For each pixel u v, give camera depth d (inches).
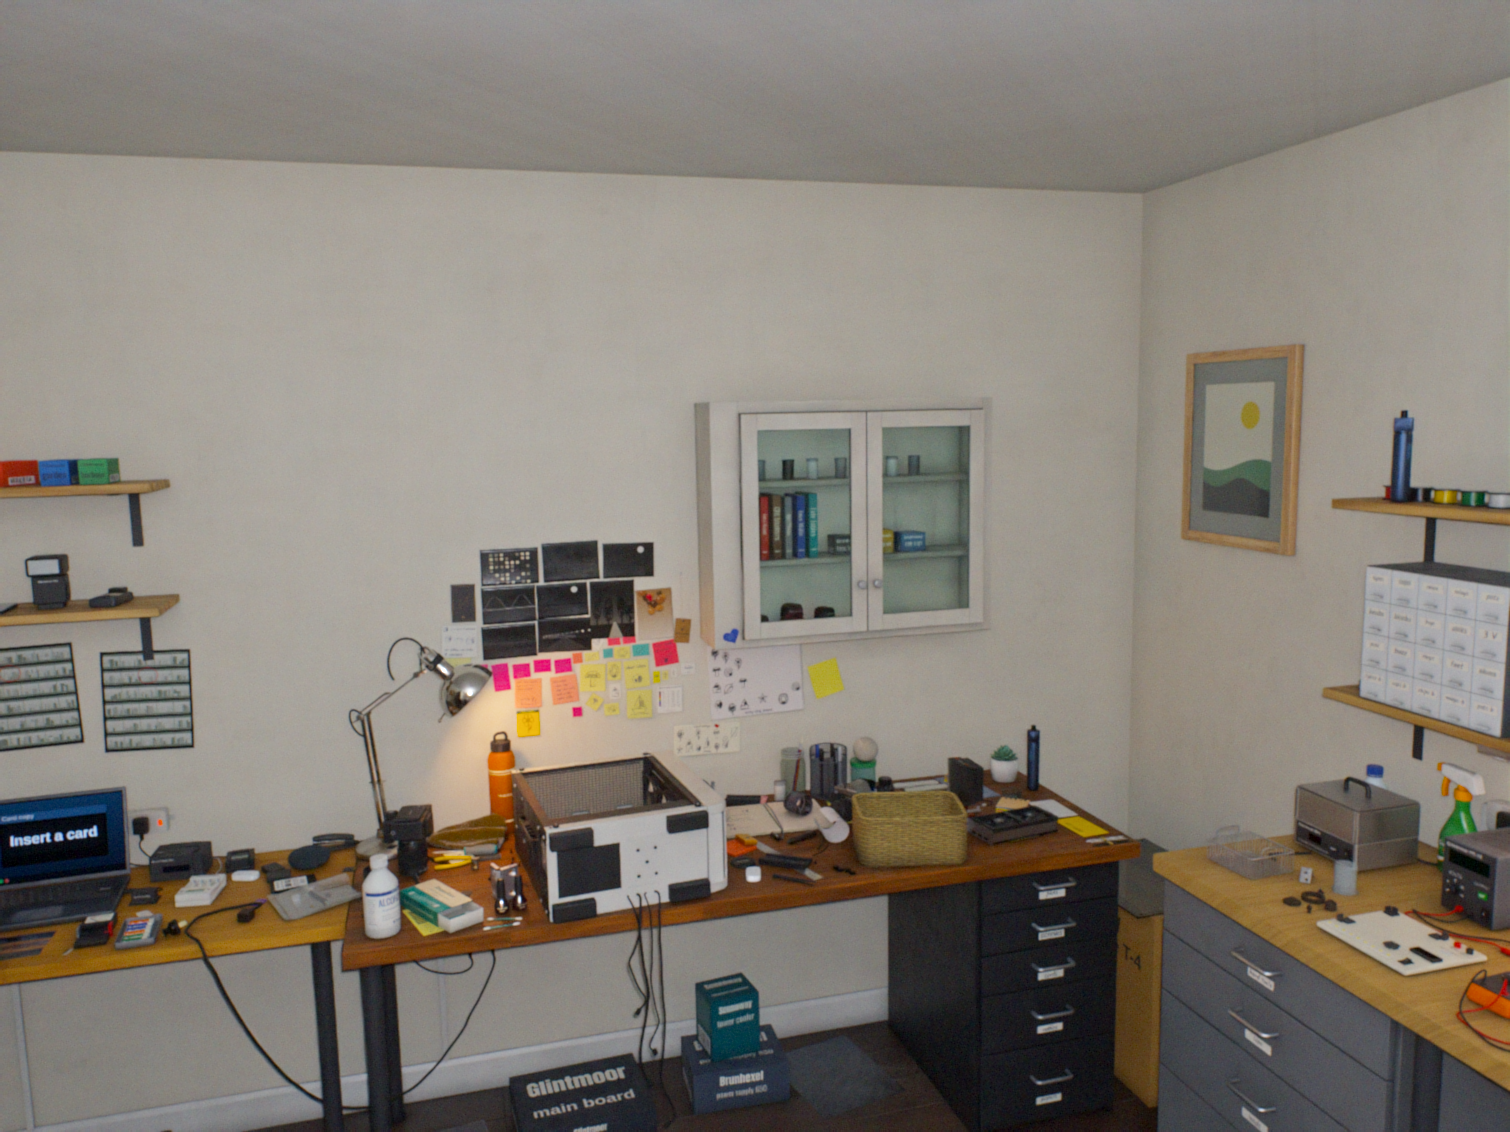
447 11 68.45
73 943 93.99
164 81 81.22
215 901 101.72
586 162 109.71
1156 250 129.79
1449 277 93.06
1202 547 124.83
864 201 122.67
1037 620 134.58
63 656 106.79
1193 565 126.48
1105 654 137.68
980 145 105.95
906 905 126.17
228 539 109.53
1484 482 90.99
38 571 99.35
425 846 107.11
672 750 124.24
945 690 132.40
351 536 112.54
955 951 114.41
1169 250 127.54
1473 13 72.46
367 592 113.59
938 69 82.07
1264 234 113.11
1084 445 133.48
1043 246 129.00
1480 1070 67.00
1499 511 82.77
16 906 100.07
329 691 113.75
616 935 125.05
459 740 117.84
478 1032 122.13
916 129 99.44
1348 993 77.30
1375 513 101.67
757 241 120.02
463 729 117.81
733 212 118.96
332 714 114.09
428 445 113.48
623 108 90.77
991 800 123.70
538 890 100.62
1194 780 128.35
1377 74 85.54
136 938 93.32
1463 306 91.96
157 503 107.47
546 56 77.34
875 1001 134.21
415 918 97.22
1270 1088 85.29
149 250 104.74
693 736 124.62
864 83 85.20
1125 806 141.09
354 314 110.16
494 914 97.71
